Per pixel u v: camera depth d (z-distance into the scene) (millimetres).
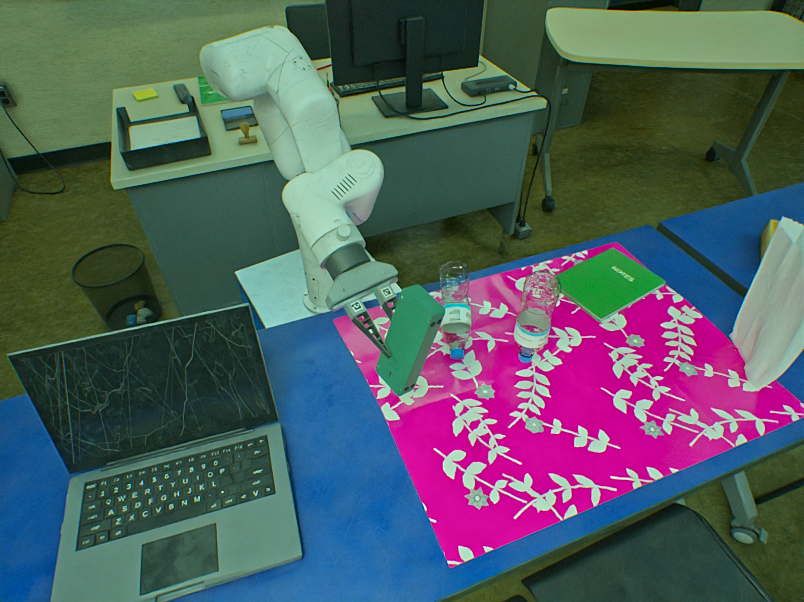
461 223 2619
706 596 977
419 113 1835
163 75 2969
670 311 1092
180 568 721
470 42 1819
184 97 1919
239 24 2942
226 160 1608
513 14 3100
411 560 739
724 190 2812
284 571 730
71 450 804
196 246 1797
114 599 693
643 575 1001
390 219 2032
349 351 1024
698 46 2204
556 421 901
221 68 798
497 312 1093
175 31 2851
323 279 1177
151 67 2921
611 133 3312
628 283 1140
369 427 898
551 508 790
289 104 797
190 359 797
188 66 2986
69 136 2997
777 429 886
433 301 661
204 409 839
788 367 982
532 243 2493
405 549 750
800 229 841
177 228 1727
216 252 1842
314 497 808
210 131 1752
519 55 3151
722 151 2872
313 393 951
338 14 1626
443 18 1714
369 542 758
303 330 1066
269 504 785
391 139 1804
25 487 826
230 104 1910
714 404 922
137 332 757
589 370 980
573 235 2536
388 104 1807
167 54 2909
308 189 738
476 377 972
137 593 698
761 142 3202
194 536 753
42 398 758
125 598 694
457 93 1958
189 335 781
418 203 2031
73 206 2774
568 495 805
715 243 1260
